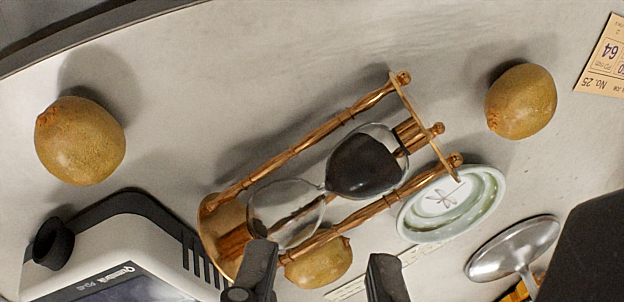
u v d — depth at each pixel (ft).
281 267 1.223
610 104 1.017
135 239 0.761
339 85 0.786
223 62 0.697
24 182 0.772
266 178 0.928
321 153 0.908
